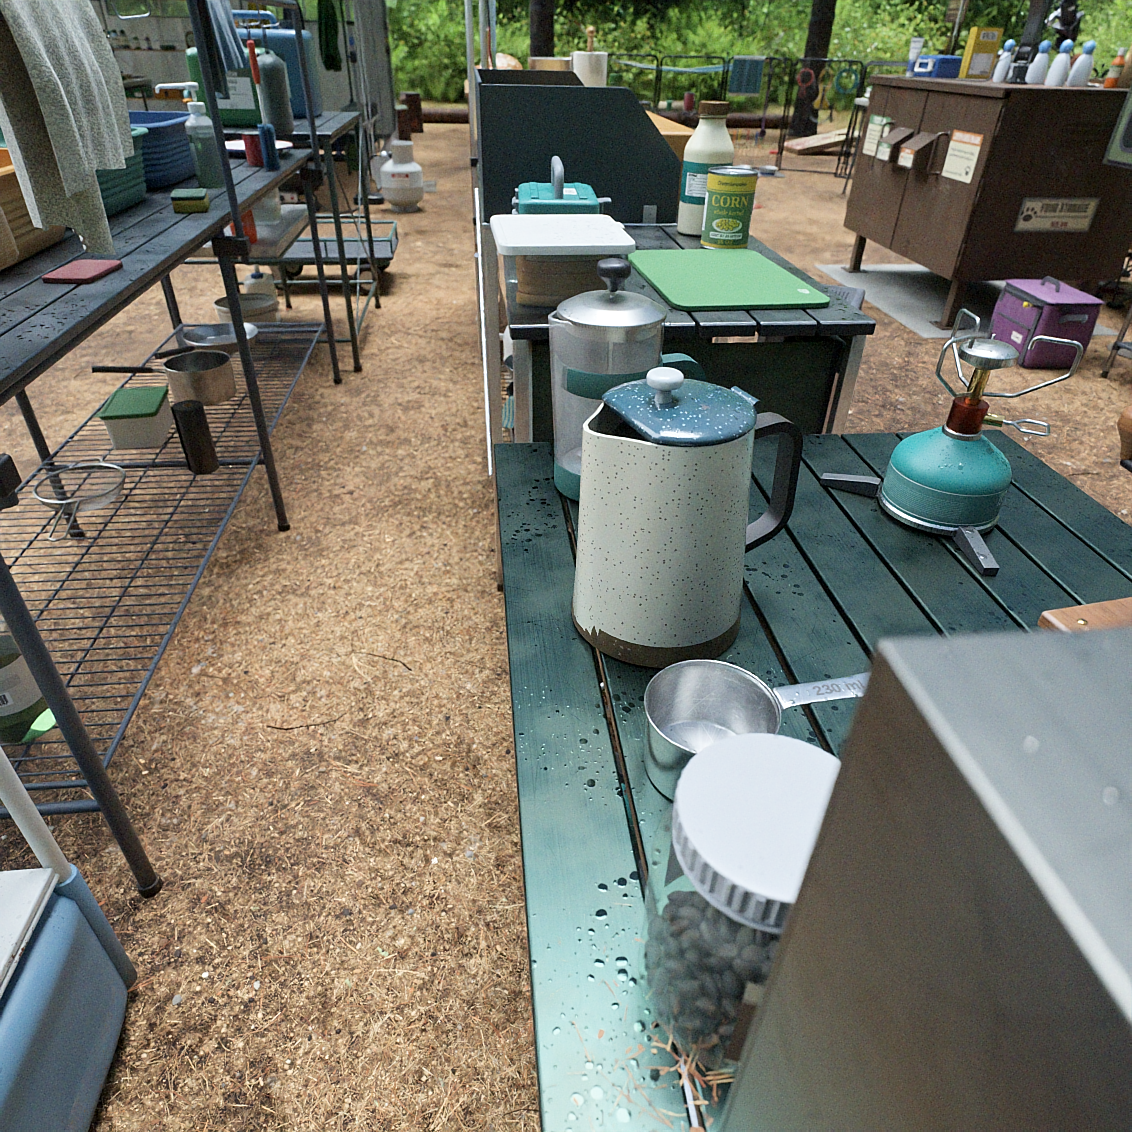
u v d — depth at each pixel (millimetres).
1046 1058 91
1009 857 96
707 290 996
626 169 1344
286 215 3229
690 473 476
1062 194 3315
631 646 546
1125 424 457
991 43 3810
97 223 1062
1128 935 85
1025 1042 95
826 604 620
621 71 13012
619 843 431
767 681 544
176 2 28750
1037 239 3415
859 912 138
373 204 5983
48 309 1023
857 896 138
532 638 577
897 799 123
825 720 513
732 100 12654
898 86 3871
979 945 103
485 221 1368
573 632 584
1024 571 666
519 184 1339
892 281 4358
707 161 1241
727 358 966
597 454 488
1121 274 3935
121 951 998
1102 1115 83
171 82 7952
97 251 1072
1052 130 3164
